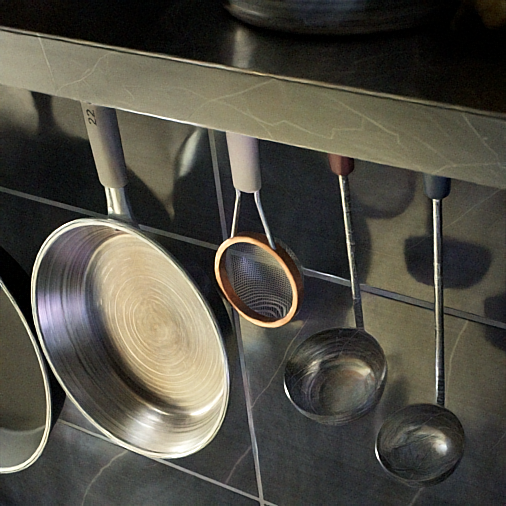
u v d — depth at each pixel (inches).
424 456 30.59
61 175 36.80
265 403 38.47
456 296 30.37
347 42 16.82
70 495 51.68
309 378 31.09
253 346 36.83
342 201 26.93
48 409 37.82
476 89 15.02
